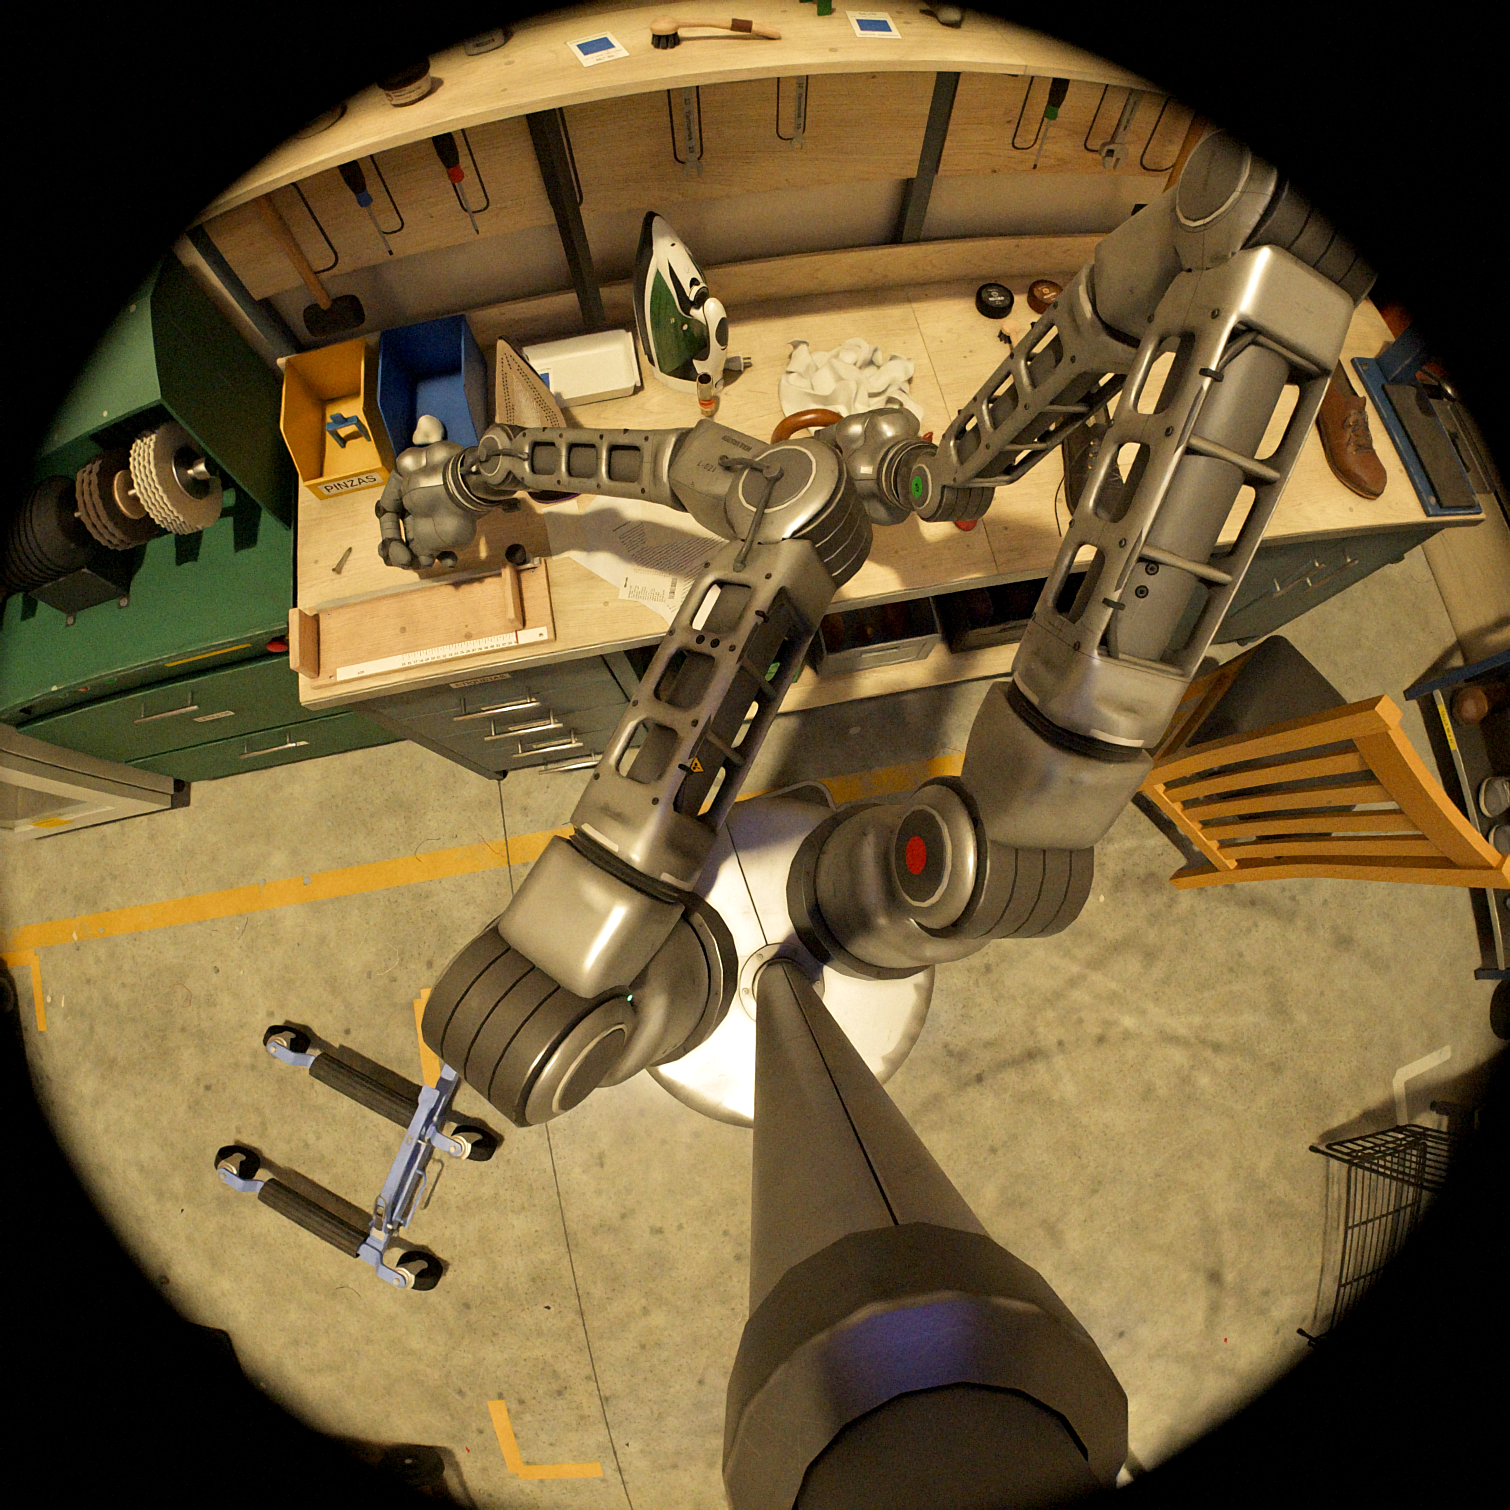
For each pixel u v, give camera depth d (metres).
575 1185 1.778
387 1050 1.841
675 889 0.535
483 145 0.864
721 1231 1.758
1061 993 1.883
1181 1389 1.653
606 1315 1.709
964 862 0.497
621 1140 1.803
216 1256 1.708
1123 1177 1.784
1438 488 1.175
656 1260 1.741
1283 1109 1.815
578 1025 0.483
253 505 1.220
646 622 1.130
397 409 1.145
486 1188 1.772
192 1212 1.732
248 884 1.926
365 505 1.173
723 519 0.640
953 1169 1.791
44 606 1.183
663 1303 1.718
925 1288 0.085
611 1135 1.805
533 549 1.155
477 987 0.487
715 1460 1.628
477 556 1.153
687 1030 0.648
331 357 1.123
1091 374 0.524
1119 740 0.434
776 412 1.211
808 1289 0.094
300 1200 1.661
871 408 1.184
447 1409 1.642
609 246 1.136
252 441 1.107
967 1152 1.800
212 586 1.187
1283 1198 1.763
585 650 1.133
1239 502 1.187
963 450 0.682
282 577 1.189
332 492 1.162
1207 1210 1.762
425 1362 1.670
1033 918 0.517
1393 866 1.138
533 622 1.115
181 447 1.009
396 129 0.646
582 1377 1.673
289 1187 1.692
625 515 1.167
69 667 1.156
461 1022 0.481
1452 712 1.891
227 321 1.037
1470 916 1.920
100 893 1.913
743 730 2.025
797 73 0.677
